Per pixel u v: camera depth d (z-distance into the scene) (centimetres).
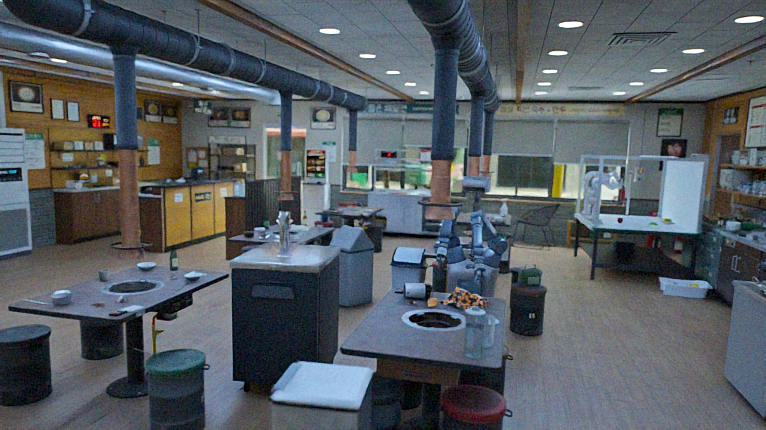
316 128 1092.6
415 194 1015.1
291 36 460.1
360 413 206.2
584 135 964.4
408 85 811.4
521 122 989.1
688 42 451.3
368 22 412.3
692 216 712.7
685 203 741.8
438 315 324.7
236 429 316.8
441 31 261.4
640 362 437.8
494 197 1026.6
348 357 430.4
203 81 681.9
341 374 224.3
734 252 590.2
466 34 287.9
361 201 1090.5
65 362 404.9
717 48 471.9
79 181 891.0
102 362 407.0
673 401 369.5
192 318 515.1
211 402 349.1
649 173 948.6
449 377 249.0
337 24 422.3
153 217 811.3
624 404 363.2
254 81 496.5
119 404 342.8
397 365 254.8
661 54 507.0
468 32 287.8
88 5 290.8
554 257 869.7
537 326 493.1
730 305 608.3
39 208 832.6
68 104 872.6
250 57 477.5
